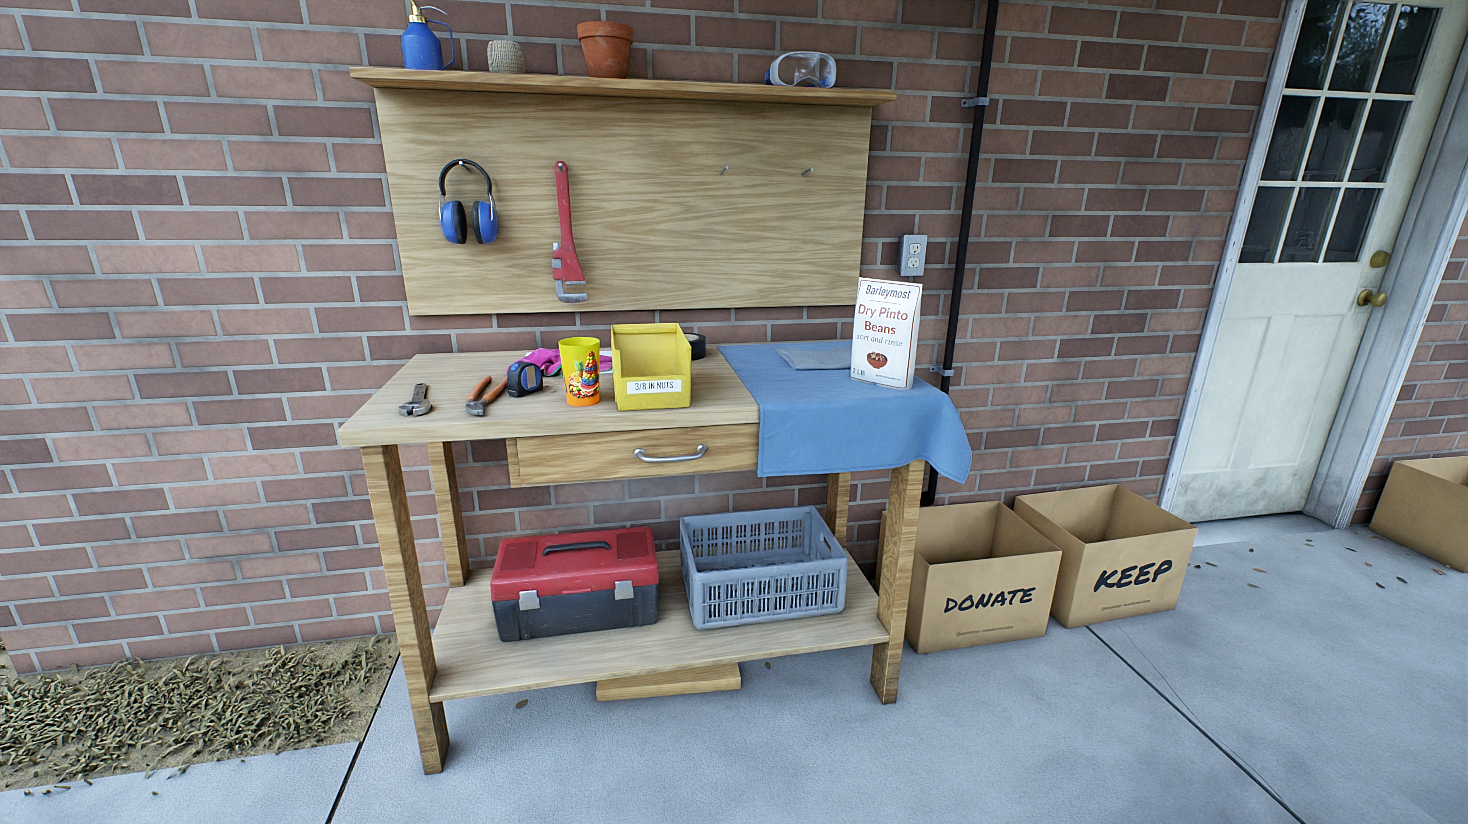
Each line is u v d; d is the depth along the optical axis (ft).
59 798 4.632
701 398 4.447
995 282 6.415
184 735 5.167
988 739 5.236
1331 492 8.587
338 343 5.382
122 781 4.769
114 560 5.594
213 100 4.675
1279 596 7.133
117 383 5.150
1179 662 6.117
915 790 4.786
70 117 4.543
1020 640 6.384
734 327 6.026
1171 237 6.650
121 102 4.573
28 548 5.422
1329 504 8.619
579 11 4.949
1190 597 7.093
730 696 5.637
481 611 5.560
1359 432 8.227
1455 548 7.678
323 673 5.833
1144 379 7.177
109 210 4.766
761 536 6.266
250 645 6.098
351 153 4.955
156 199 4.802
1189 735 5.302
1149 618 6.737
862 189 5.769
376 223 5.146
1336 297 7.821
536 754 5.041
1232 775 4.945
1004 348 6.685
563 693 5.644
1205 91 6.196
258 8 4.554
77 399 5.130
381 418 3.995
